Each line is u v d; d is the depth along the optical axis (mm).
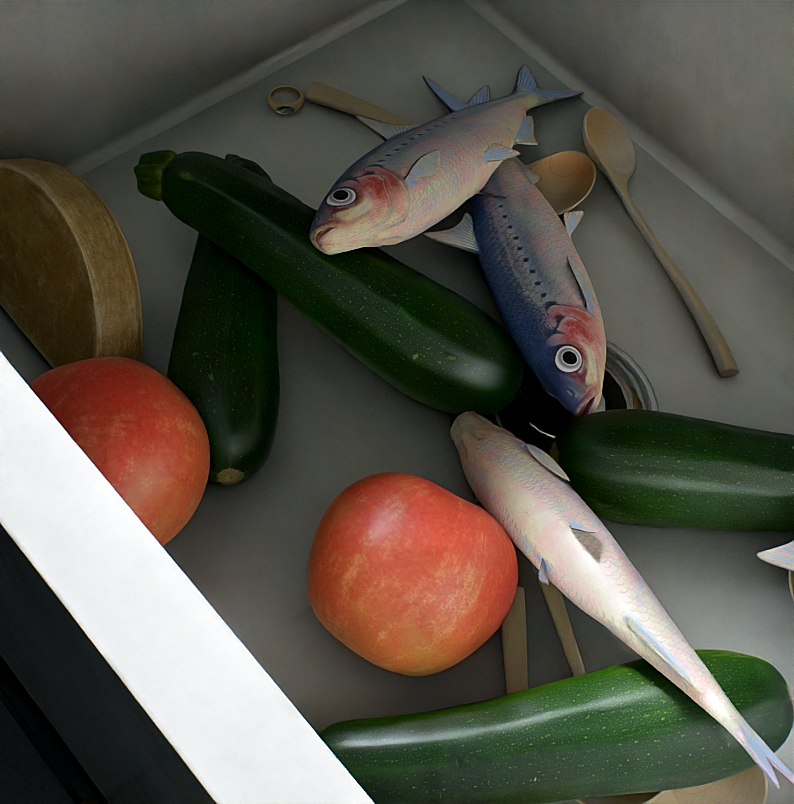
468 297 740
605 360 676
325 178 781
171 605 397
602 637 639
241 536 660
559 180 780
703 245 765
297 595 645
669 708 555
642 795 588
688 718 553
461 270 750
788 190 738
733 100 736
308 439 690
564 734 559
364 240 650
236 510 667
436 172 678
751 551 665
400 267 673
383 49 837
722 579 657
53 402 590
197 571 650
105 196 768
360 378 710
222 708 381
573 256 707
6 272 700
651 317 737
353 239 646
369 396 705
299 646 632
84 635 397
